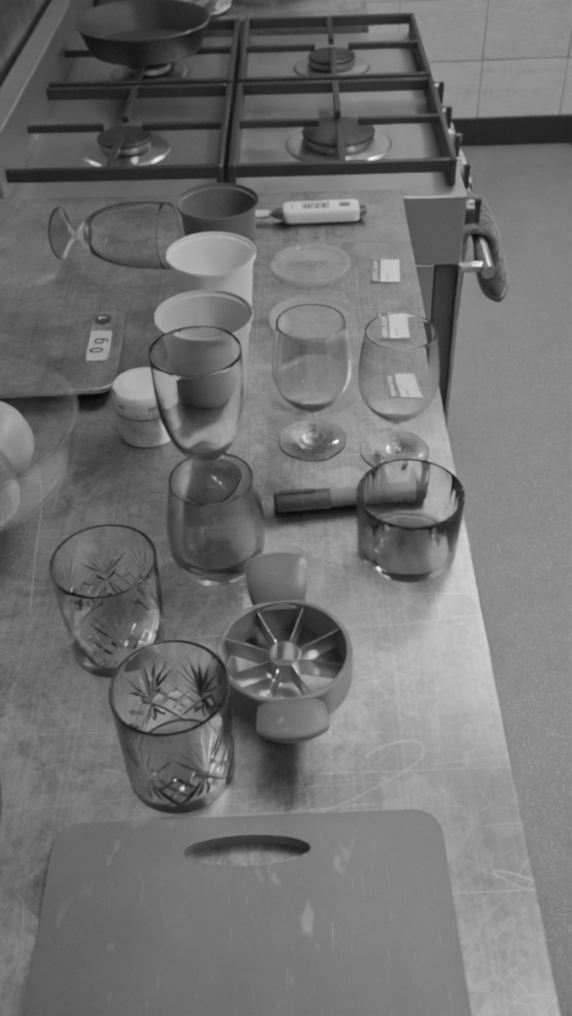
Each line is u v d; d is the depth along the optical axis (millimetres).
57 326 1154
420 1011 588
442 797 704
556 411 2547
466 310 2925
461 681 779
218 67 1912
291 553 827
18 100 1561
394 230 1348
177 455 1000
